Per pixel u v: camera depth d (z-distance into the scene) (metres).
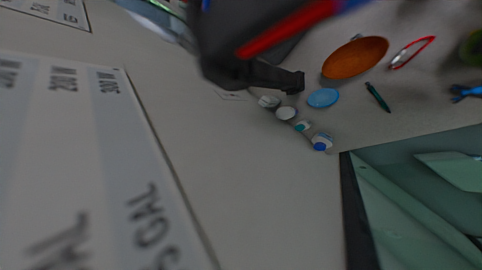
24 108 0.120
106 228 0.087
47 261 0.069
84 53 0.236
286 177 0.225
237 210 0.141
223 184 0.158
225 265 0.102
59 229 0.078
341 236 0.179
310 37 0.330
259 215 0.148
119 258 0.080
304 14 0.068
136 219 0.097
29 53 0.173
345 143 0.357
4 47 0.166
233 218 0.132
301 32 0.083
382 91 0.268
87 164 0.109
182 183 0.136
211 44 0.097
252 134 0.290
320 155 0.381
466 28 0.183
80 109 0.144
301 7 0.062
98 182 0.103
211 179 0.155
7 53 0.157
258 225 0.138
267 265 0.115
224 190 0.152
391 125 0.276
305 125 0.361
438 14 0.195
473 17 0.177
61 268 0.069
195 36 0.100
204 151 0.185
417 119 0.246
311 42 0.333
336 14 0.070
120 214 0.095
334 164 0.377
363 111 0.303
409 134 0.261
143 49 0.391
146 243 0.090
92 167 0.109
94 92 0.172
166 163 0.142
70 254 0.073
